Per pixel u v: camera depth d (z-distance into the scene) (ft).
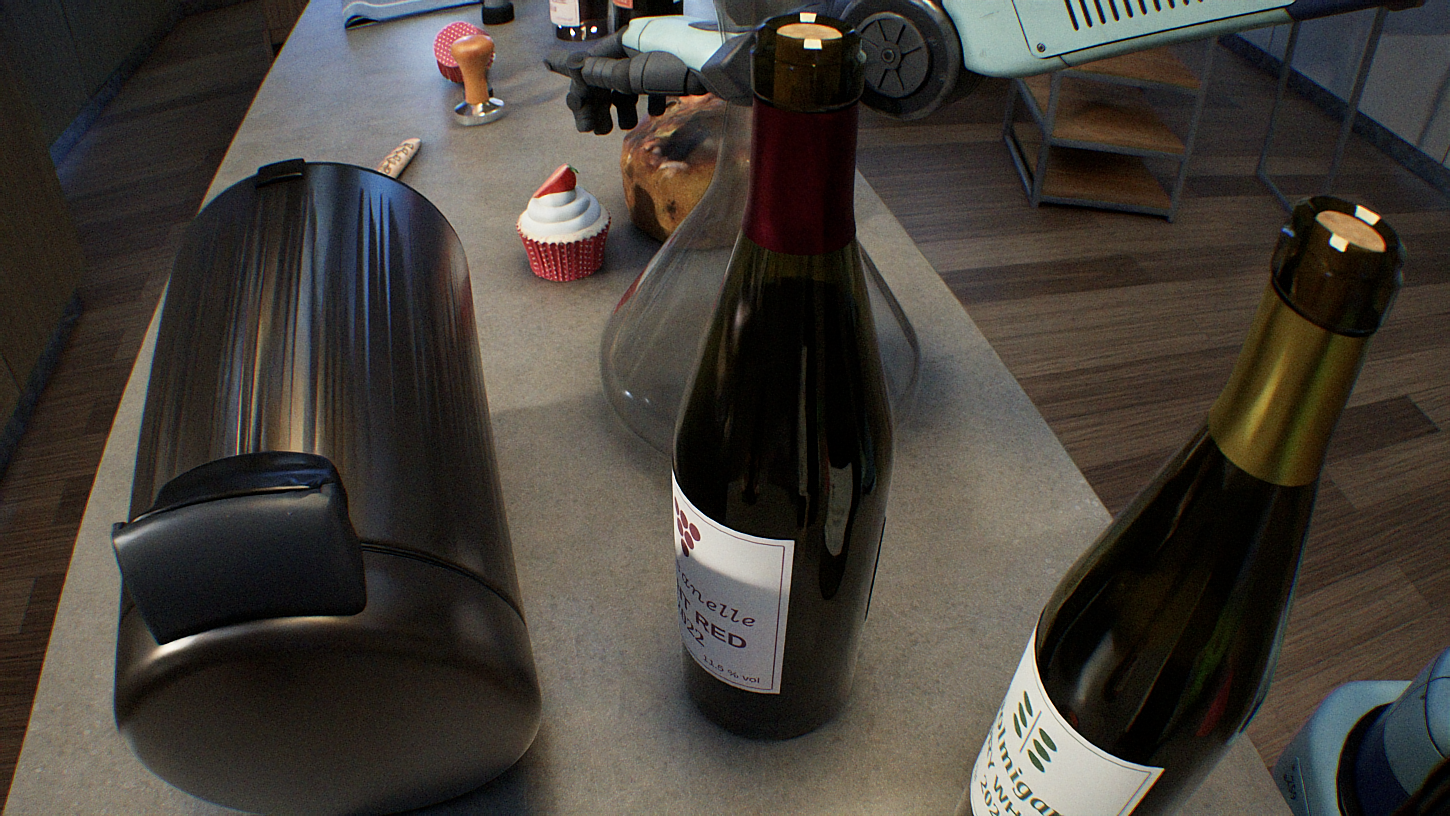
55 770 1.212
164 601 0.798
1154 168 9.795
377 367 1.126
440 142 2.893
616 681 1.428
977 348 2.075
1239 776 1.258
